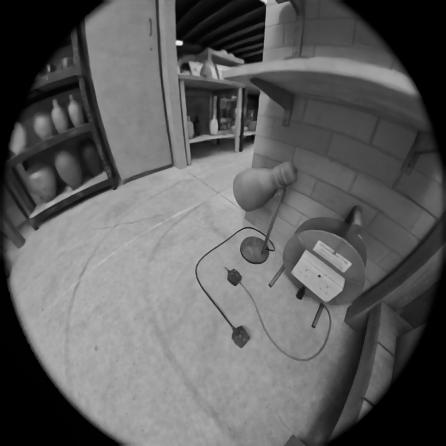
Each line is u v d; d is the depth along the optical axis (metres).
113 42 0.535
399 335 0.167
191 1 1.631
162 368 0.302
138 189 1.082
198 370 0.309
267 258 0.611
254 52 4.161
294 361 0.317
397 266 0.257
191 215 0.834
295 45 0.263
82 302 0.394
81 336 0.305
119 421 0.166
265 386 0.276
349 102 0.232
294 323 0.405
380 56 0.134
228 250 0.645
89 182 0.967
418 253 0.176
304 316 0.418
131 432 0.154
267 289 0.504
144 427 0.174
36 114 0.462
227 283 0.523
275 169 0.379
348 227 0.324
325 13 0.163
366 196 0.300
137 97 0.875
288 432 0.175
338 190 0.366
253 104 2.529
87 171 1.109
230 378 0.296
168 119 1.151
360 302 0.349
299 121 0.380
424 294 0.179
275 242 0.686
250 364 0.323
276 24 0.266
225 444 0.167
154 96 0.960
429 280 0.132
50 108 0.601
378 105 0.154
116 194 1.026
